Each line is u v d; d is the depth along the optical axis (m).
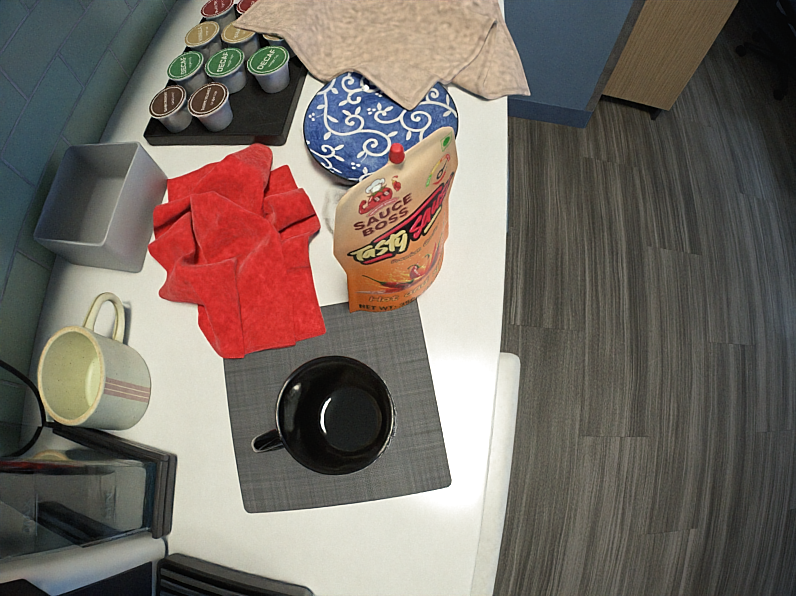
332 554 0.365
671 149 1.541
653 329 1.327
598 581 1.087
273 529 0.372
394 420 0.302
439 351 0.422
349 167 0.467
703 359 1.288
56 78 0.397
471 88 0.500
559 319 1.346
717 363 1.281
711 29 1.070
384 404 0.396
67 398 0.363
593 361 1.303
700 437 1.209
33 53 0.344
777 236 1.423
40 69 0.364
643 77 1.381
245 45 0.510
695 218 1.447
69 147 0.418
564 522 1.156
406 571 0.359
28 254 0.409
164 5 0.576
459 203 0.468
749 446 1.183
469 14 0.501
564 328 1.337
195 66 0.485
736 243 1.415
